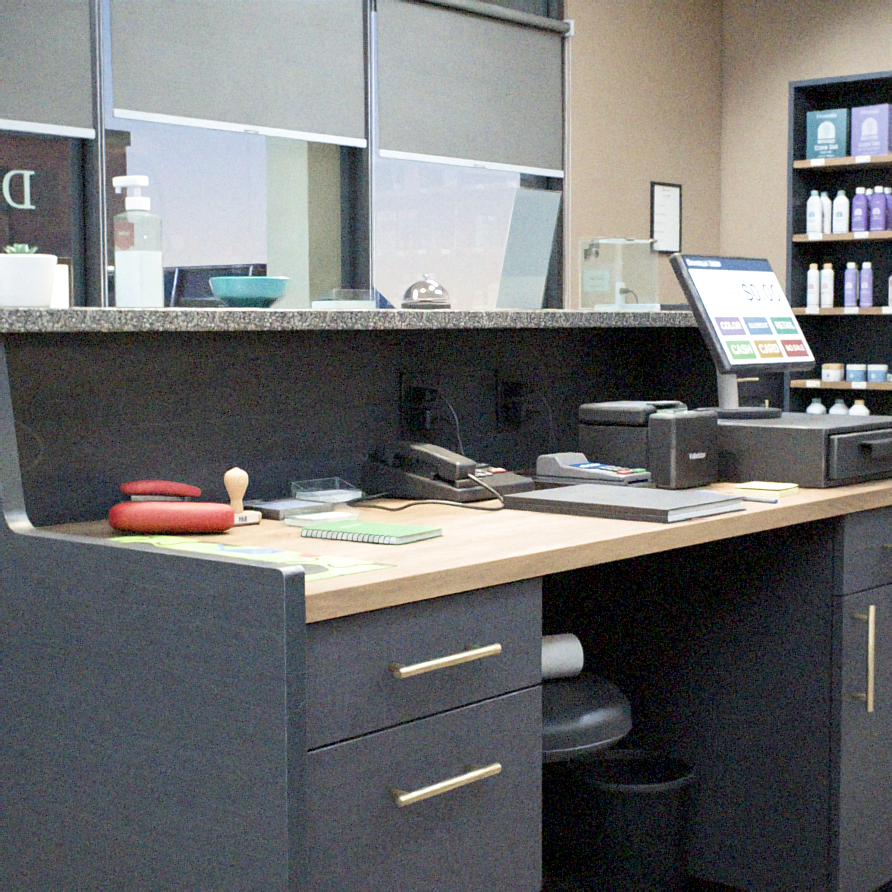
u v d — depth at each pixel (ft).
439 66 19.462
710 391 10.432
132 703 5.735
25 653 6.131
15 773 6.220
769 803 8.766
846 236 22.263
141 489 7.051
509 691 6.250
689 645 9.031
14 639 6.171
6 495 6.184
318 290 29.980
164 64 16.224
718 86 24.366
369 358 8.641
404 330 8.846
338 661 5.501
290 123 17.599
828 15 23.264
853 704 8.562
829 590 8.458
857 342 23.240
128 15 15.857
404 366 8.861
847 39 23.099
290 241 30.004
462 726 6.035
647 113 22.927
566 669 7.781
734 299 9.316
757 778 8.804
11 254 6.787
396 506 7.815
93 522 7.226
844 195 22.776
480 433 9.399
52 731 6.051
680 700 9.091
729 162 24.439
